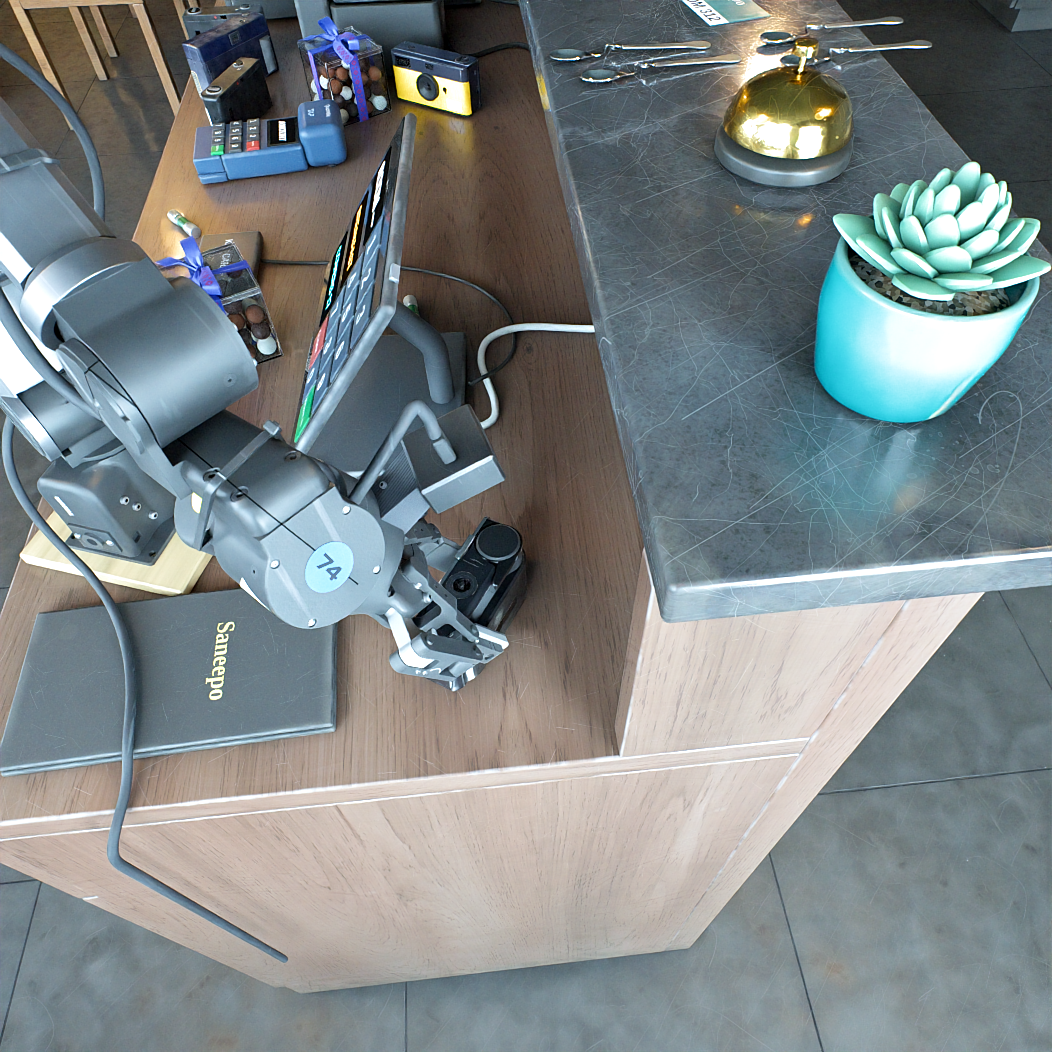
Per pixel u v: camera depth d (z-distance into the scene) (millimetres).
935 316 310
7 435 562
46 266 301
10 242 306
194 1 3044
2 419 1948
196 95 1102
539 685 551
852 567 319
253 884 674
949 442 358
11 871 1306
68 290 301
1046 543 323
